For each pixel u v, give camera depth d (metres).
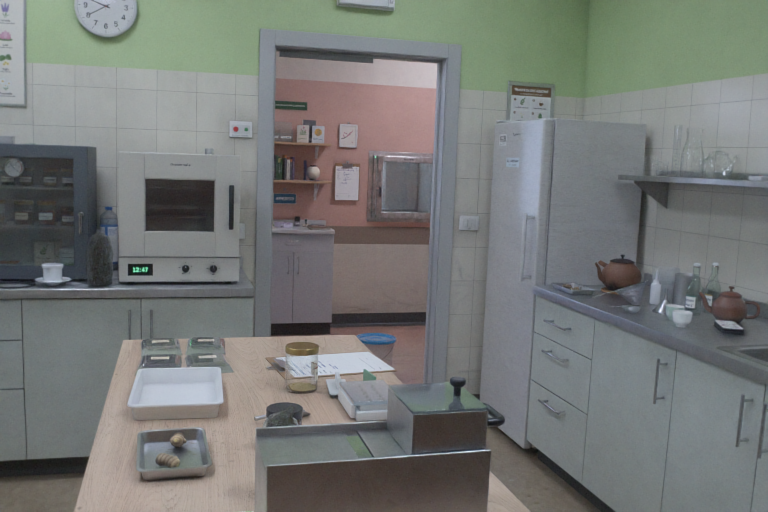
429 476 1.106
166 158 3.318
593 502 3.281
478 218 4.354
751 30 3.113
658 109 3.742
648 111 3.823
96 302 3.260
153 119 3.818
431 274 4.413
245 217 4.008
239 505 1.263
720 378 2.410
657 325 2.805
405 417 1.133
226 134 3.925
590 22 4.363
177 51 3.804
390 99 6.631
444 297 4.360
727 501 2.369
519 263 3.863
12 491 3.178
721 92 3.296
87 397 3.302
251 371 2.071
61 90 3.683
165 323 3.351
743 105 3.164
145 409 1.643
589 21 4.374
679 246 3.585
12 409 3.223
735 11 3.203
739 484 2.318
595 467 3.140
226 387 1.917
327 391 1.918
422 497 1.108
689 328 2.769
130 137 3.800
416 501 1.106
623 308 3.134
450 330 4.411
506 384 4.009
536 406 3.667
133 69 3.760
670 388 2.660
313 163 6.526
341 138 6.550
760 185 2.757
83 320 3.255
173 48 3.797
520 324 3.849
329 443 1.162
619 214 3.779
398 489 1.096
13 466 3.322
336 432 1.211
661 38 3.713
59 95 3.684
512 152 3.945
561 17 4.336
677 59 3.593
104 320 3.279
